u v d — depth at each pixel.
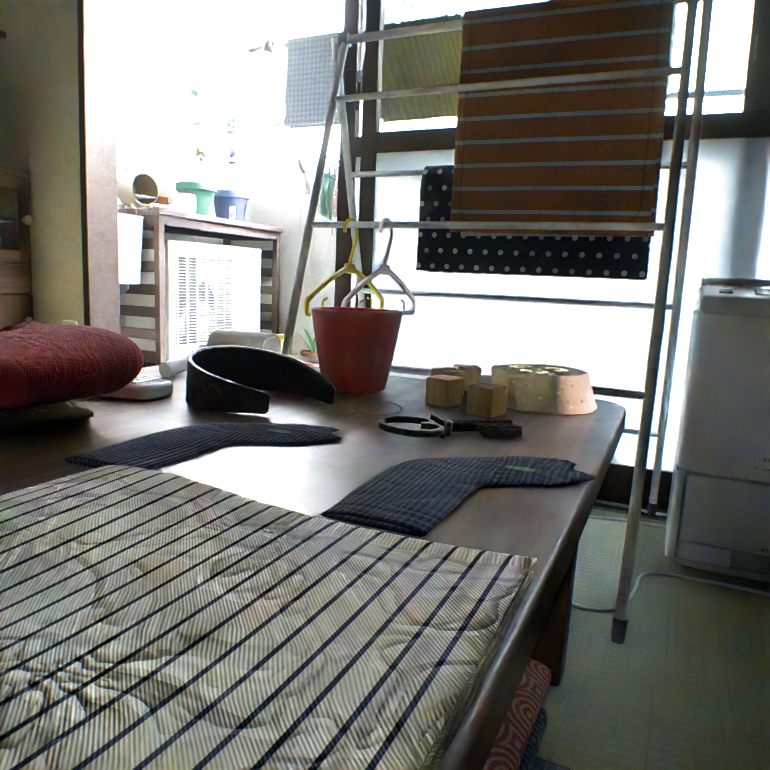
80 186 1.971
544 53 1.025
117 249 2.098
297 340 3.439
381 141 1.545
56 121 1.984
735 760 0.640
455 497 0.377
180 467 0.422
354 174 1.300
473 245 1.195
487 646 0.205
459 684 0.184
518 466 0.444
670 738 0.671
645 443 0.863
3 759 0.150
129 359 0.524
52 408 0.504
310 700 0.178
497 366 0.712
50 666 0.188
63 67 1.940
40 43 1.971
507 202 1.084
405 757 0.154
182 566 0.258
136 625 0.213
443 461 0.450
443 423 0.532
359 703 0.176
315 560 0.270
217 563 0.262
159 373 0.810
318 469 0.432
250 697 0.179
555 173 1.043
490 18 1.050
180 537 0.285
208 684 0.184
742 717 0.708
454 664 0.194
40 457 0.429
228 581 0.248
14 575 0.242
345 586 0.248
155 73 2.885
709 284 1.083
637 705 0.726
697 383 1.034
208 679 0.186
